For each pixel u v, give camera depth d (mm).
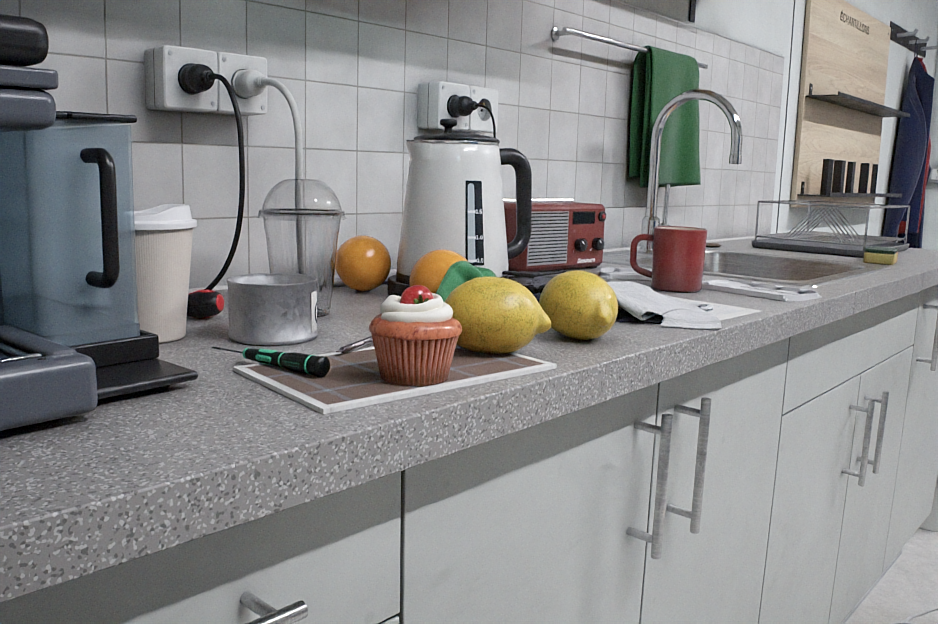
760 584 1285
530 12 1544
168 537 447
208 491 463
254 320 782
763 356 1154
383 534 631
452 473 682
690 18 2001
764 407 1185
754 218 2440
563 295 834
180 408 578
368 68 1274
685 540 1046
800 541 1407
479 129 1407
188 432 527
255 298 778
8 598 385
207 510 464
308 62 1190
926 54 3693
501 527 744
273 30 1138
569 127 1685
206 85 984
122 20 978
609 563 904
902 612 2030
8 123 508
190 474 455
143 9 996
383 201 1337
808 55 2564
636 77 1816
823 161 2669
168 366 640
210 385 641
